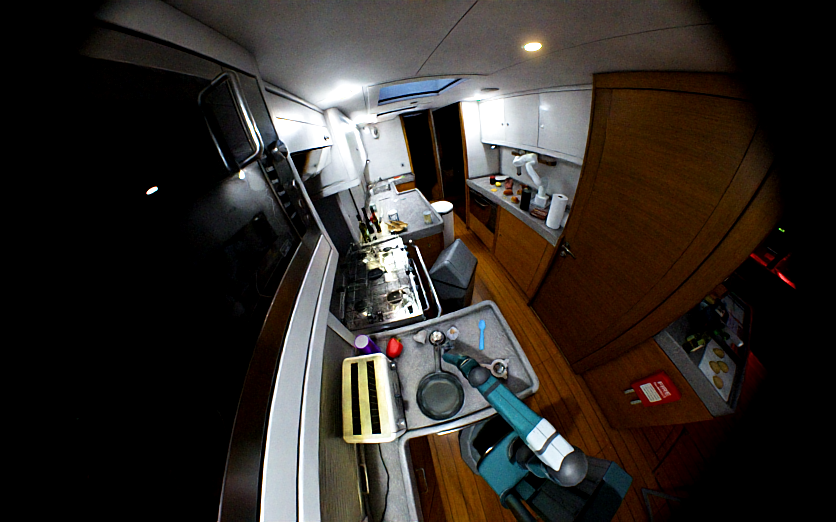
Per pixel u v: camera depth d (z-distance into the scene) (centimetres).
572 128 73.9
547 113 88.2
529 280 149.9
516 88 91.2
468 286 129.7
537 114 98.1
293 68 26.9
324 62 30.3
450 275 128.9
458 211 320.8
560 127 83.4
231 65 10.9
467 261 136.9
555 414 69.8
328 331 60.7
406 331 81.0
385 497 24.8
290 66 25.4
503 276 195.6
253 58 14.9
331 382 47.9
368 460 37.0
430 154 545.6
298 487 6.8
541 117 95.8
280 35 14.0
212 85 9.0
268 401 11.1
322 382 43.5
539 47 25.9
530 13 13.1
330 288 36.7
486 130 178.5
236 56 11.1
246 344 12.0
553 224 110.6
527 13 13.4
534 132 111.0
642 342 36.4
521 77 62.2
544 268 124.2
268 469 6.0
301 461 9.5
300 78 33.7
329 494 17.5
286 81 31.5
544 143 105.9
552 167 131.8
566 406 70.0
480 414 43.1
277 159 24.6
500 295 176.7
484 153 211.1
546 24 14.9
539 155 143.0
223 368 8.4
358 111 118.9
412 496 23.9
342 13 14.4
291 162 30.3
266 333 15.3
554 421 66.1
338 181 109.8
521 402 28.3
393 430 34.9
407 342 78.0
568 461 11.3
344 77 45.2
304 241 31.0
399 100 116.4
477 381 39.8
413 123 505.6
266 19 9.2
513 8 13.1
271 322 16.8
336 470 25.2
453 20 20.4
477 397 50.3
